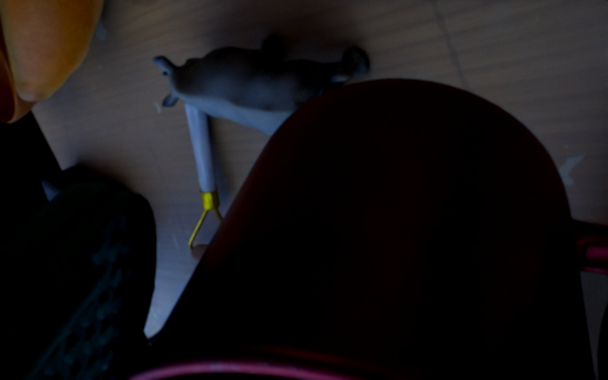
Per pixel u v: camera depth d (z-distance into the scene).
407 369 0.063
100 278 0.071
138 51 0.420
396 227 0.086
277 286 0.080
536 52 0.229
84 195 0.076
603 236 0.123
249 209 0.104
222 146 0.404
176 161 0.455
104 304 0.073
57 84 0.418
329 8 0.287
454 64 0.256
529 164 0.111
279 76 0.263
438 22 0.251
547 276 0.091
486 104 0.119
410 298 0.076
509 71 0.240
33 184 2.281
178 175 0.463
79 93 0.514
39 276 0.060
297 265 0.083
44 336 0.054
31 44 0.388
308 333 0.072
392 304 0.075
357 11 0.277
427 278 0.079
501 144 0.110
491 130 0.112
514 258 0.088
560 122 0.236
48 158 2.324
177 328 0.086
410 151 0.101
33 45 0.388
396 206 0.090
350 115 0.114
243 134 0.381
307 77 0.265
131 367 0.077
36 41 0.387
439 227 0.087
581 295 0.103
